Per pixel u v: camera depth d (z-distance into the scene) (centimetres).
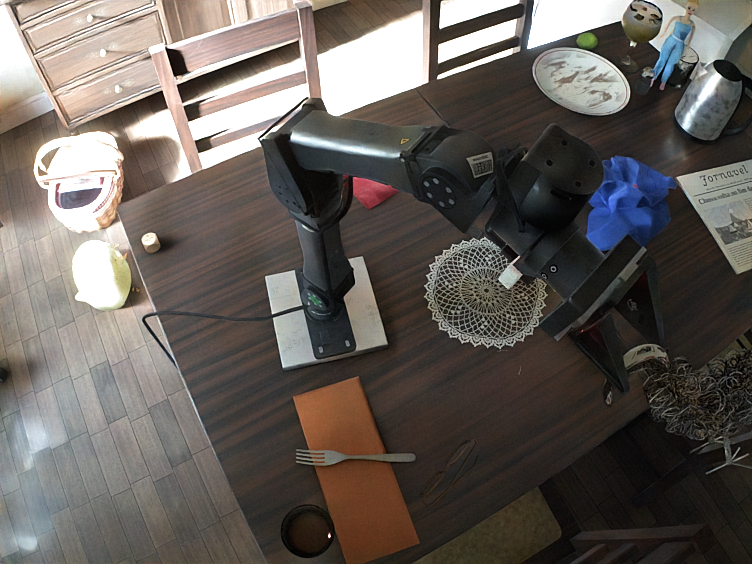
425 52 156.7
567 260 49.9
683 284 111.5
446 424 97.4
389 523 88.9
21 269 199.6
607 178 122.6
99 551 152.3
